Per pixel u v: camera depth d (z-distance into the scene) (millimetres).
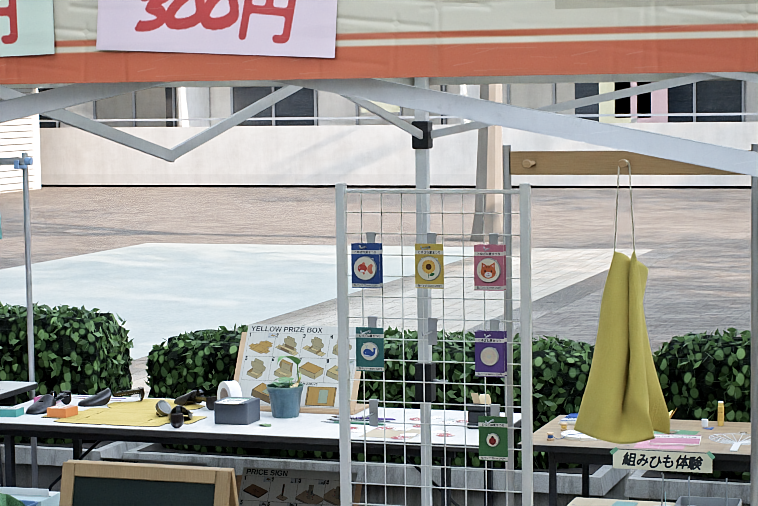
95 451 7210
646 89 4678
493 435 4476
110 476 4861
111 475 4861
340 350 4601
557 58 1682
